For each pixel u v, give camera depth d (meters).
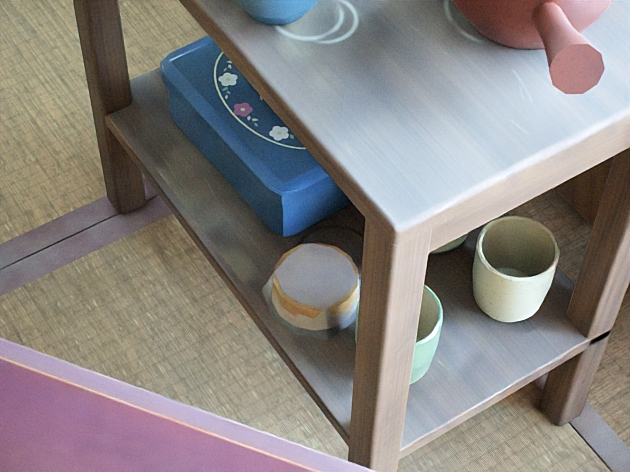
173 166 1.144
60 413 0.517
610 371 1.213
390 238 0.723
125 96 1.174
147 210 1.304
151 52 1.439
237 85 1.113
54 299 1.238
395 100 0.773
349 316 1.049
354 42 0.801
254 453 0.509
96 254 1.271
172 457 0.507
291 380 1.194
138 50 1.440
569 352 1.046
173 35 1.456
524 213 1.322
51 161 1.339
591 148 0.825
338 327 1.049
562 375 1.115
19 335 1.212
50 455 0.505
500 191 0.751
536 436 1.169
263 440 0.523
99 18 1.086
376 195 0.729
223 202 1.122
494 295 1.016
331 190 1.088
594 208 1.215
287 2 0.780
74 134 1.362
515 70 0.792
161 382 1.188
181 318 1.230
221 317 1.233
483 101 0.775
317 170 1.060
